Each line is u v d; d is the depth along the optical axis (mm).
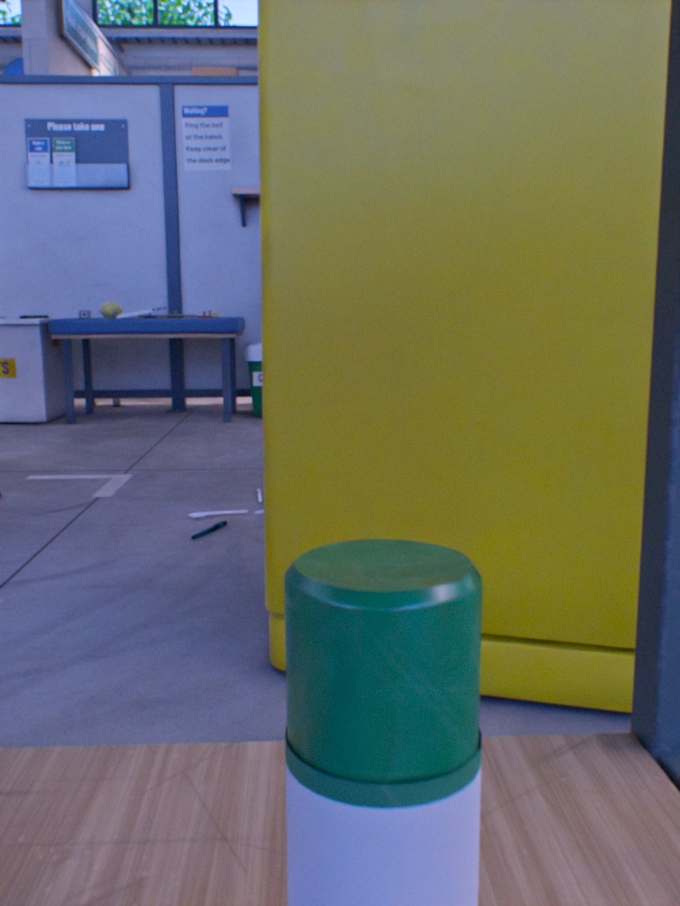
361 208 1025
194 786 506
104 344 4052
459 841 254
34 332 3578
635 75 922
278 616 1147
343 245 1038
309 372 1073
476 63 966
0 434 3367
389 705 238
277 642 1145
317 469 1088
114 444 3108
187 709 1059
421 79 985
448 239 1002
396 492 1064
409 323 1029
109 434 3353
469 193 988
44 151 3876
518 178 971
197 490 2322
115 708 1063
